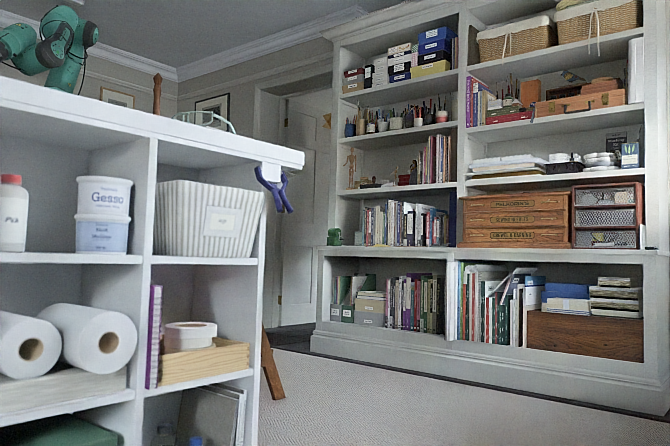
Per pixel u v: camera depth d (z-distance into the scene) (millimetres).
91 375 1121
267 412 2053
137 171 1242
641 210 2389
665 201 2484
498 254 2694
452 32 3179
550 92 2844
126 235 1201
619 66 2766
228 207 1361
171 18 4044
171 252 1284
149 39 4456
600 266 2754
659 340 2270
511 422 2015
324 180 5031
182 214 1257
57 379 1067
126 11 3949
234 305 1516
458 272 2803
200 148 1329
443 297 3002
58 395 1068
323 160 5027
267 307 4469
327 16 3910
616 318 2338
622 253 2322
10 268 1254
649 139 2385
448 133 3206
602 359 2356
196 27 4192
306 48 4159
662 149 2451
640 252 2278
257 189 1490
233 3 3773
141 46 4613
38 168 1307
